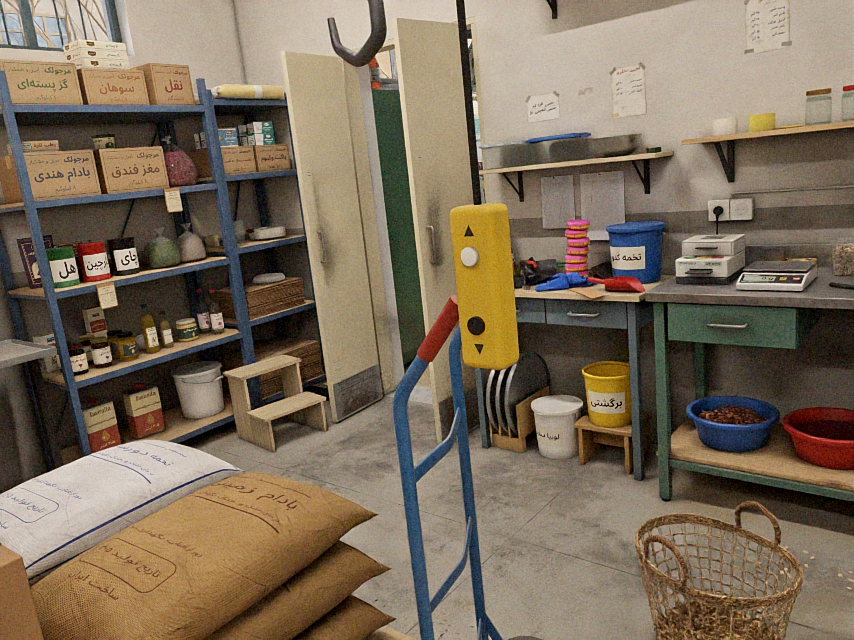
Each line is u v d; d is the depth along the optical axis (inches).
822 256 102.85
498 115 132.40
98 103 130.23
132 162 136.87
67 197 127.42
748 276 94.36
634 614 81.46
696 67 108.25
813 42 97.81
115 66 133.49
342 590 68.83
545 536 100.21
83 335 140.28
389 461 132.08
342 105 152.44
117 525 73.59
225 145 155.92
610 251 116.31
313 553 65.83
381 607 87.91
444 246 131.77
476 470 124.17
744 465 98.66
